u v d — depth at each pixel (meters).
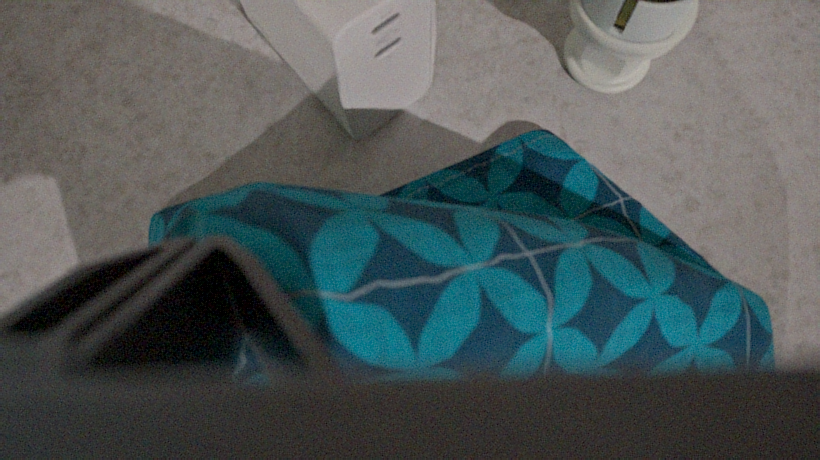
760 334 0.188
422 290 0.123
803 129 0.237
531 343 0.144
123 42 0.252
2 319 0.075
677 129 0.238
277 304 0.075
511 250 0.144
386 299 0.117
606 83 0.239
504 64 0.247
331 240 0.113
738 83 0.244
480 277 0.133
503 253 0.141
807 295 0.218
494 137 0.238
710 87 0.243
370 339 0.116
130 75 0.247
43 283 0.222
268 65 0.248
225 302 0.094
